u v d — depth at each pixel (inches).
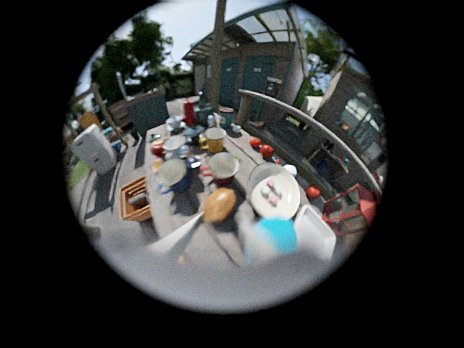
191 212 7.48
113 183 24.53
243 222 2.98
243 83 86.39
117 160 36.19
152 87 141.40
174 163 9.18
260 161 13.60
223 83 111.56
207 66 115.53
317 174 44.84
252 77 72.96
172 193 8.60
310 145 56.96
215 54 16.53
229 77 96.64
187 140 15.08
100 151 19.68
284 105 14.07
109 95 64.67
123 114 60.56
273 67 49.60
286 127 97.95
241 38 44.08
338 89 18.40
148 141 14.25
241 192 9.80
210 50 82.95
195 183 10.04
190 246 4.83
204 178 10.70
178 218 6.72
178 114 94.07
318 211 6.74
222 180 8.53
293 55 30.05
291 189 8.97
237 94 103.09
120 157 38.74
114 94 75.11
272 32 22.93
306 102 121.70
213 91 26.84
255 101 87.86
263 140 25.14
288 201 8.11
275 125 95.26
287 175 10.07
